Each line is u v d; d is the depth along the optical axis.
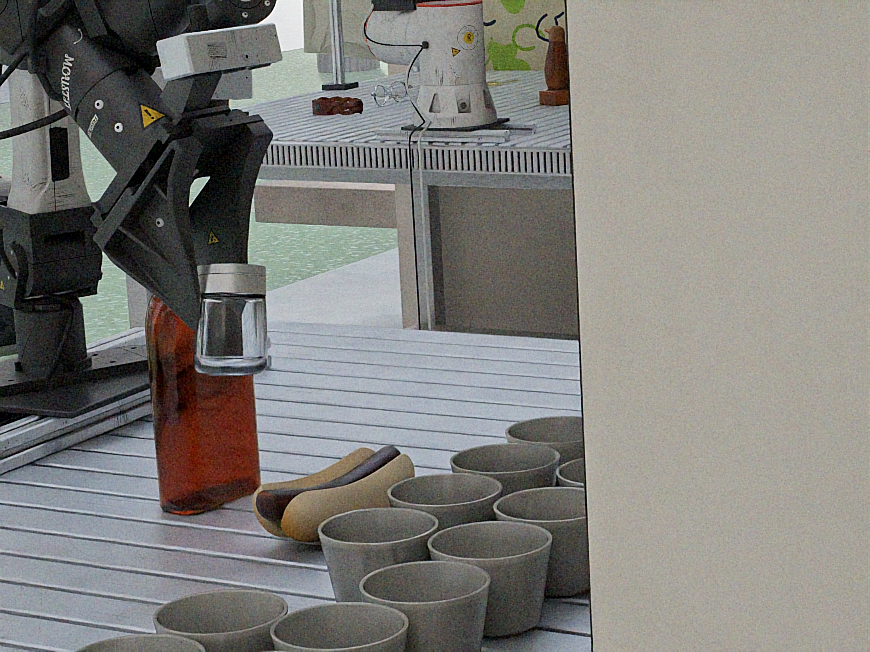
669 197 0.647
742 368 0.646
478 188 5.214
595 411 0.674
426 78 3.877
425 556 1.440
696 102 0.636
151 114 1.410
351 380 2.111
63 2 1.418
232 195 1.434
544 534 1.424
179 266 1.402
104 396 1.945
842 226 0.621
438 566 1.375
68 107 1.433
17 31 1.414
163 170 1.378
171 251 1.403
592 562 0.686
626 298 0.661
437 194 5.213
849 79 0.611
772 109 0.624
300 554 1.591
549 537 1.411
